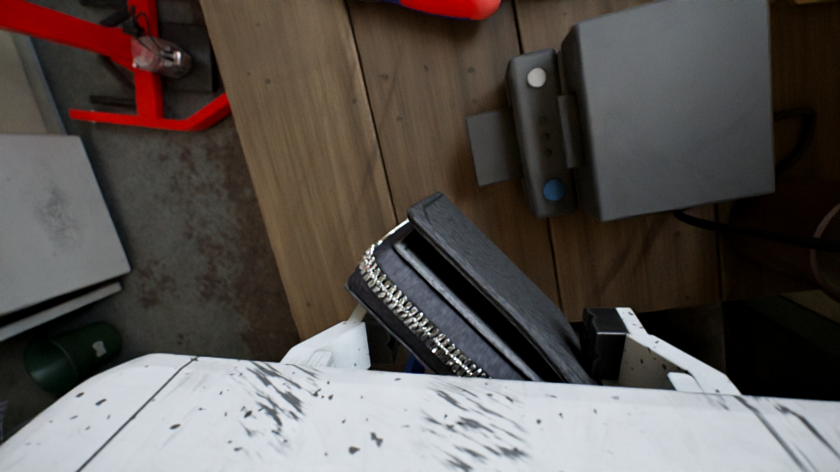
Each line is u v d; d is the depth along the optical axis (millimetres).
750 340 959
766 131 210
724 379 86
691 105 213
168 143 1227
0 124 1053
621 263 351
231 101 373
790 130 306
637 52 211
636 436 65
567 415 70
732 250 334
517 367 105
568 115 239
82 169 1211
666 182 224
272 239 401
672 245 340
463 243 121
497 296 104
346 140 364
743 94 207
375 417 72
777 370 877
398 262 105
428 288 105
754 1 197
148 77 1095
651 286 351
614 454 62
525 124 271
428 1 294
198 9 1112
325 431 70
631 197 229
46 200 1097
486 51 328
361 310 126
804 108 292
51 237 1093
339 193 377
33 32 796
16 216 1021
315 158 373
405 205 370
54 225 1106
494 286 108
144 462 65
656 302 354
